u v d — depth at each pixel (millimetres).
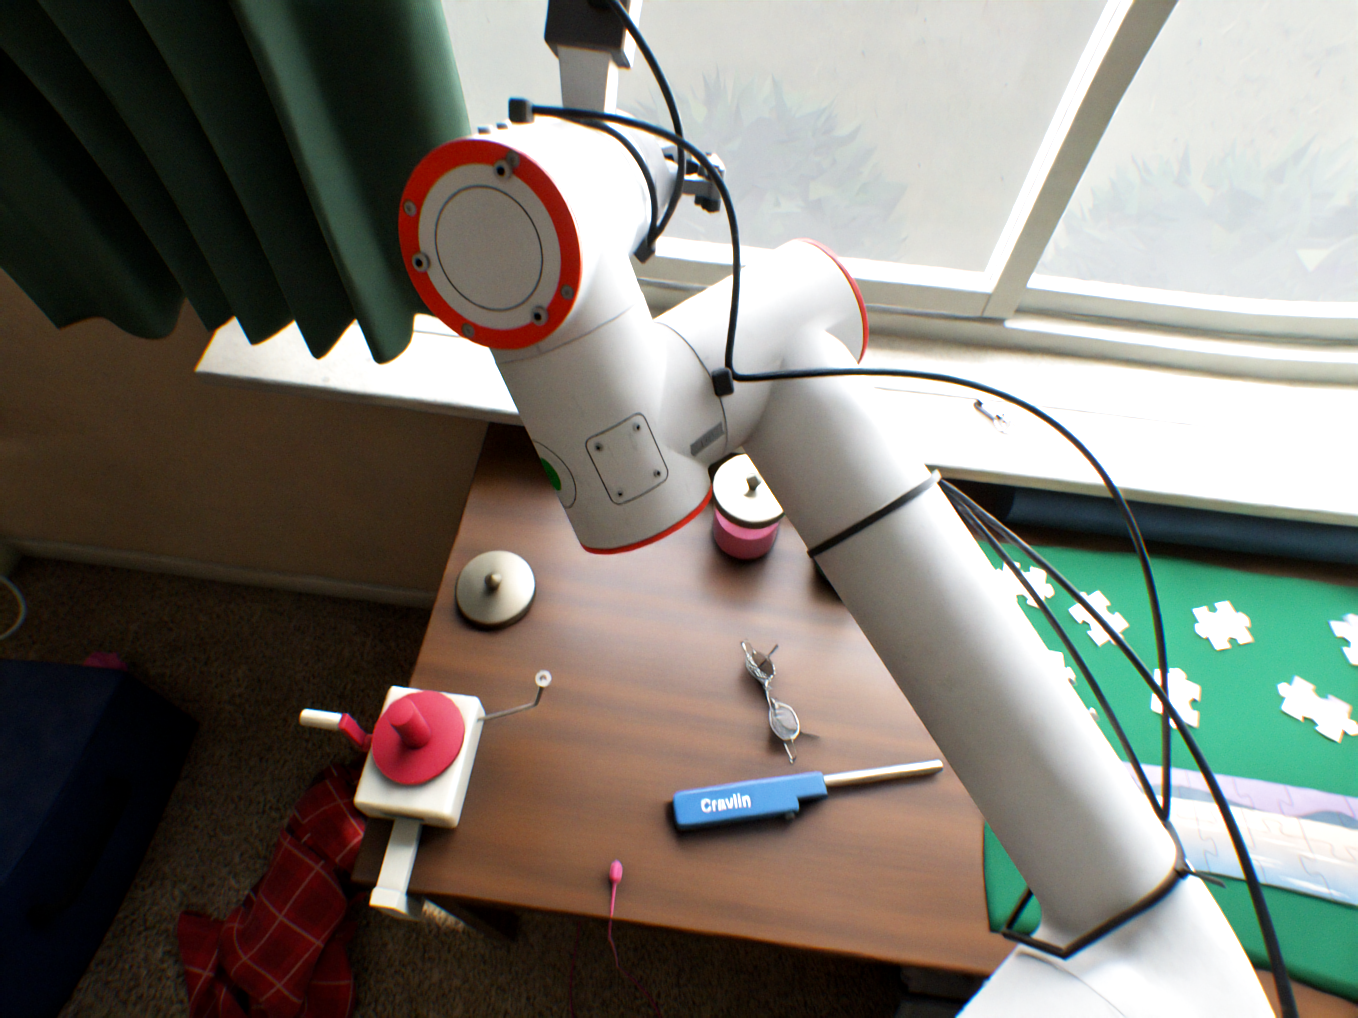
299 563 1496
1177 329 932
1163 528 882
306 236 741
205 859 1322
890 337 957
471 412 888
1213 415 911
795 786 744
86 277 773
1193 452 883
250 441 1174
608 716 790
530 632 833
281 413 1106
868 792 762
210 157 680
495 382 899
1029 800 391
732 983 1259
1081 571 893
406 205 317
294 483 1258
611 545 388
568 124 366
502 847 725
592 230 327
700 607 855
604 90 397
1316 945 711
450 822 711
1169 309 914
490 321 335
